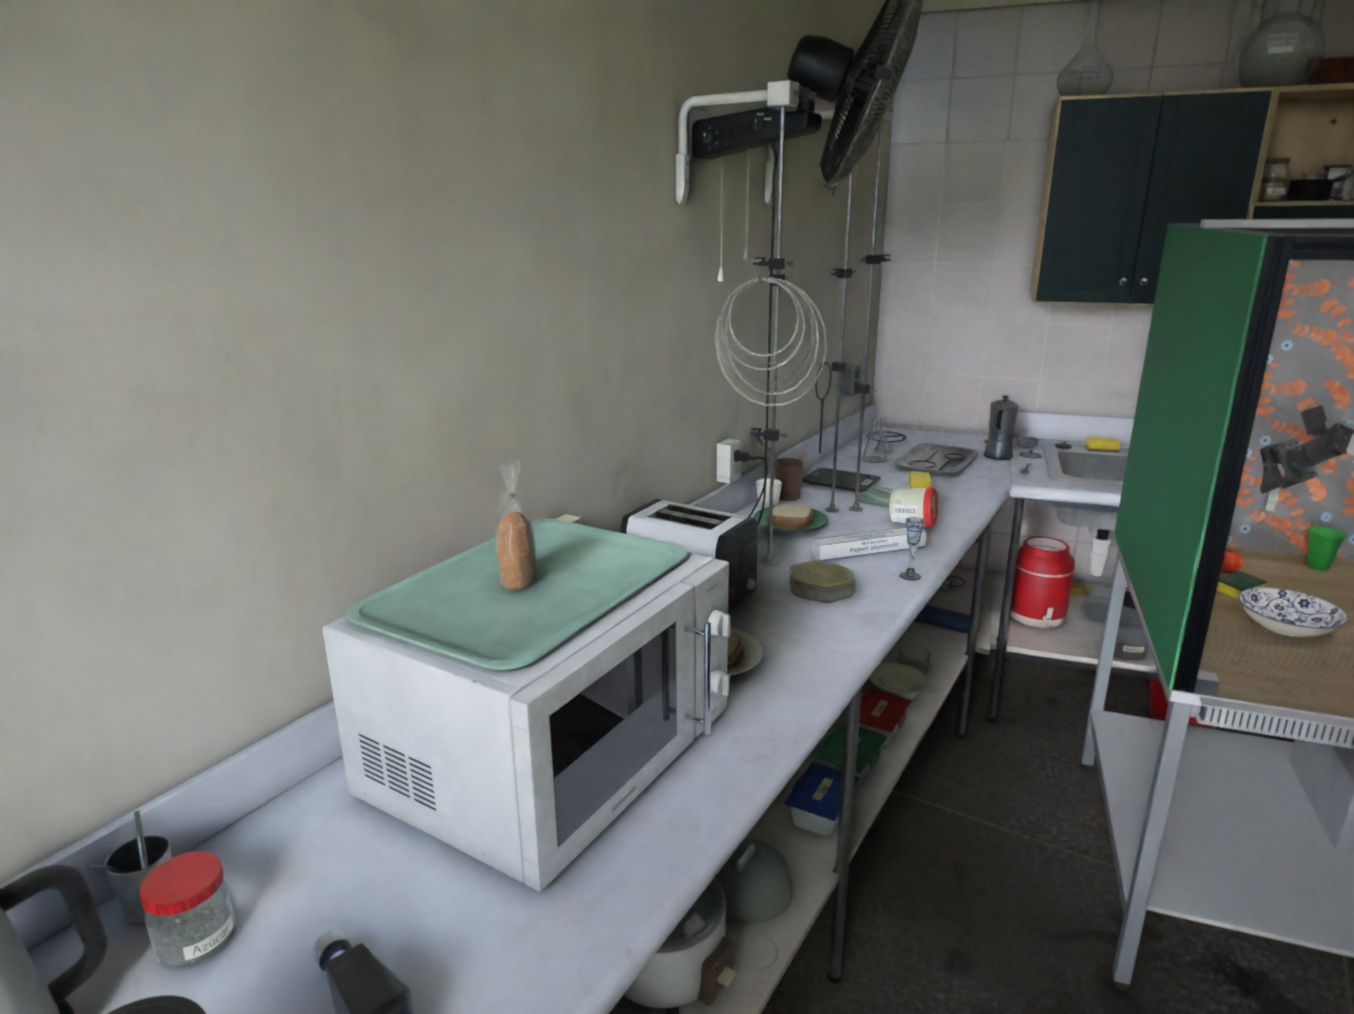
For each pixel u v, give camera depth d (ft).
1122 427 10.420
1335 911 6.376
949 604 10.609
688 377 7.220
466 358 5.020
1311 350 7.433
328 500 4.372
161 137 3.413
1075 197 8.967
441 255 4.730
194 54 3.466
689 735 4.624
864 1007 6.495
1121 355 10.232
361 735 4.066
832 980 6.690
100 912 3.638
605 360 6.183
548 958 3.394
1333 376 7.438
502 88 4.904
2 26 2.927
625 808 4.236
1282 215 8.424
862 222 10.000
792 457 9.257
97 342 3.342
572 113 5.442
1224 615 6.775
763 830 6.804
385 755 4.006
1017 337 10.555
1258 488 7.908
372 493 4.602
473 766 3.657
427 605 4.154
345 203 4.167
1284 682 5.825
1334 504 7.740
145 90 3.336
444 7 4.468
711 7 6.577
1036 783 8.981
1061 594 9.828
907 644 9.655
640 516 6.409
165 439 3.626
